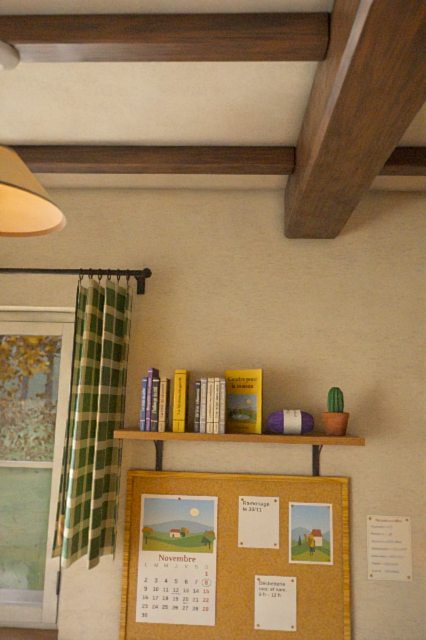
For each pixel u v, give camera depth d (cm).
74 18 107.5
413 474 176.4
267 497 176.2
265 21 105.4
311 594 170.8
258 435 159.4
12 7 106.7
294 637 168.9
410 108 104.9
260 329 186.8
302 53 108.2
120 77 129.1
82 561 176.6
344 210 161.4
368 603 170.5
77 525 163.8
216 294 189.6
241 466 179.3
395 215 191.4
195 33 105.7
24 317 202.6
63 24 107.4
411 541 173.0
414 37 84.6
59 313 202.2
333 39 100.9
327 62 107.1
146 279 191.7
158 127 152.4
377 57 89.7
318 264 189.7
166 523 176.1
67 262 194.1
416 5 77.8
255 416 168.5
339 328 185.6
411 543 172.9
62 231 196.2
